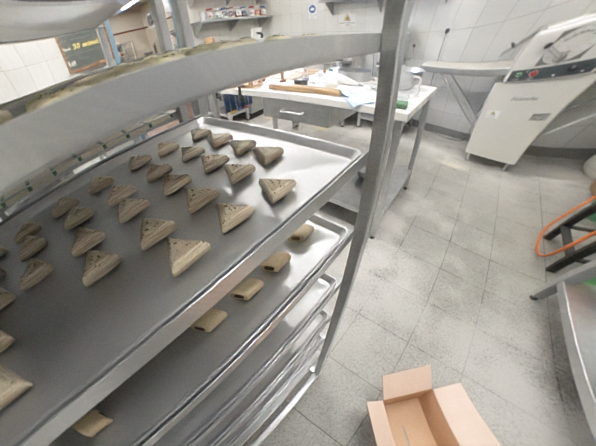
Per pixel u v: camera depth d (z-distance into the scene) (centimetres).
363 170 189.0
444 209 175.2
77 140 9.3
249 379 45.4
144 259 27.4
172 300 22.9
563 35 145.4
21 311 23.6
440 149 247.7
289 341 50.9
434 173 213.2
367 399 95.1
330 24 292.8
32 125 7.8
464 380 90.6
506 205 167.7
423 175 212.6
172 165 44.1
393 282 137.2
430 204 181.8
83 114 9.0
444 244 150.4
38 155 8.4
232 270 22.0
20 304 24.4
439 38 220.9
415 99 120.0
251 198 33.1
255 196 33.4
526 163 209.0
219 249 27.0
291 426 92.6
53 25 49.8
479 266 132.2
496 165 212.8
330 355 113.6
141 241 27.3
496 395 84.6
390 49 24.5
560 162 202.4
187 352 35.3
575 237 136.1
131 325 21.3
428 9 213.7
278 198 31.2
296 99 141.2
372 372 103.5
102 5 45.0
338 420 91.1
